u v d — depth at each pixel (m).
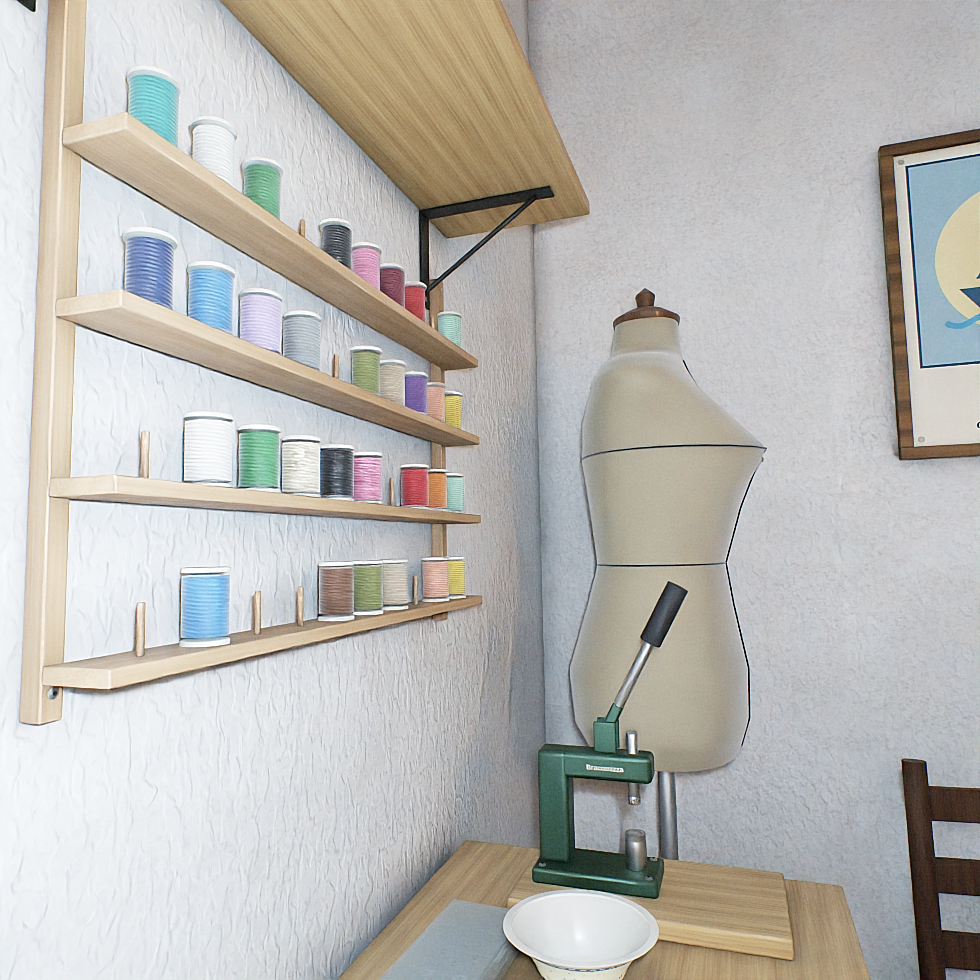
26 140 0.395
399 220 0.845
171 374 0.489
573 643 1.345
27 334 0.390
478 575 1.043
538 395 1.406
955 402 1.161
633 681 0.755
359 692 0.707
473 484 1.041
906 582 1.174
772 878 0.747
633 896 0.714
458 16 0.573
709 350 1.306
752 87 1.318
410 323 0.720
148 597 0.461
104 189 0.443
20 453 0.383
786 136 1.292
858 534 1.203
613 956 0.614
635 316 1.069
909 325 1.192
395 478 0.803
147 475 0.411
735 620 1.016
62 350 0.392
